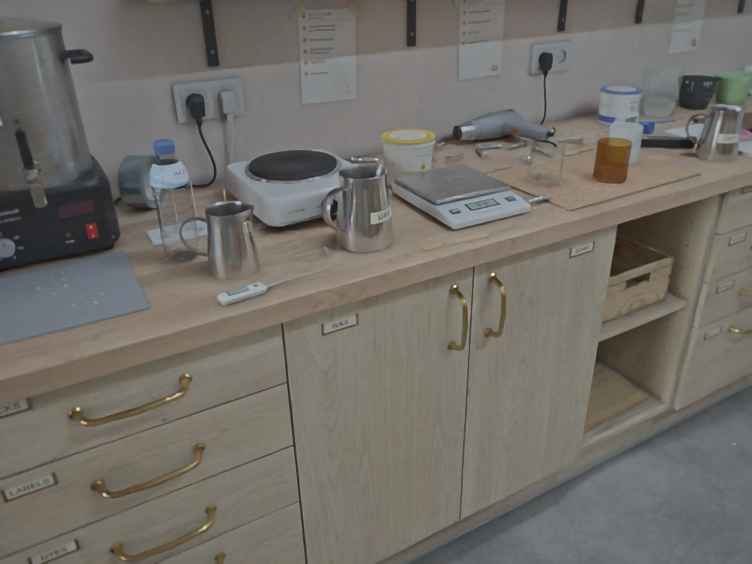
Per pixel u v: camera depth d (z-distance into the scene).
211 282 1.033
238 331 0.956
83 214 1.093
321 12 1.461
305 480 1.207
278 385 1.087
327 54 1.508
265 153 1.529
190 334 0.917
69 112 1.071
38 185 0.987
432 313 1.203
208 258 1.043
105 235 1.128
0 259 1.056
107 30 1.261
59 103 1.046
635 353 1.924
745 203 1.607
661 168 1.494
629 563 1.580
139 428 0.982
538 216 1.258
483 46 1.721
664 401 1.871
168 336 0.901
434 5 1.601
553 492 1.791
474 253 1.140
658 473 1.847
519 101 1.861
